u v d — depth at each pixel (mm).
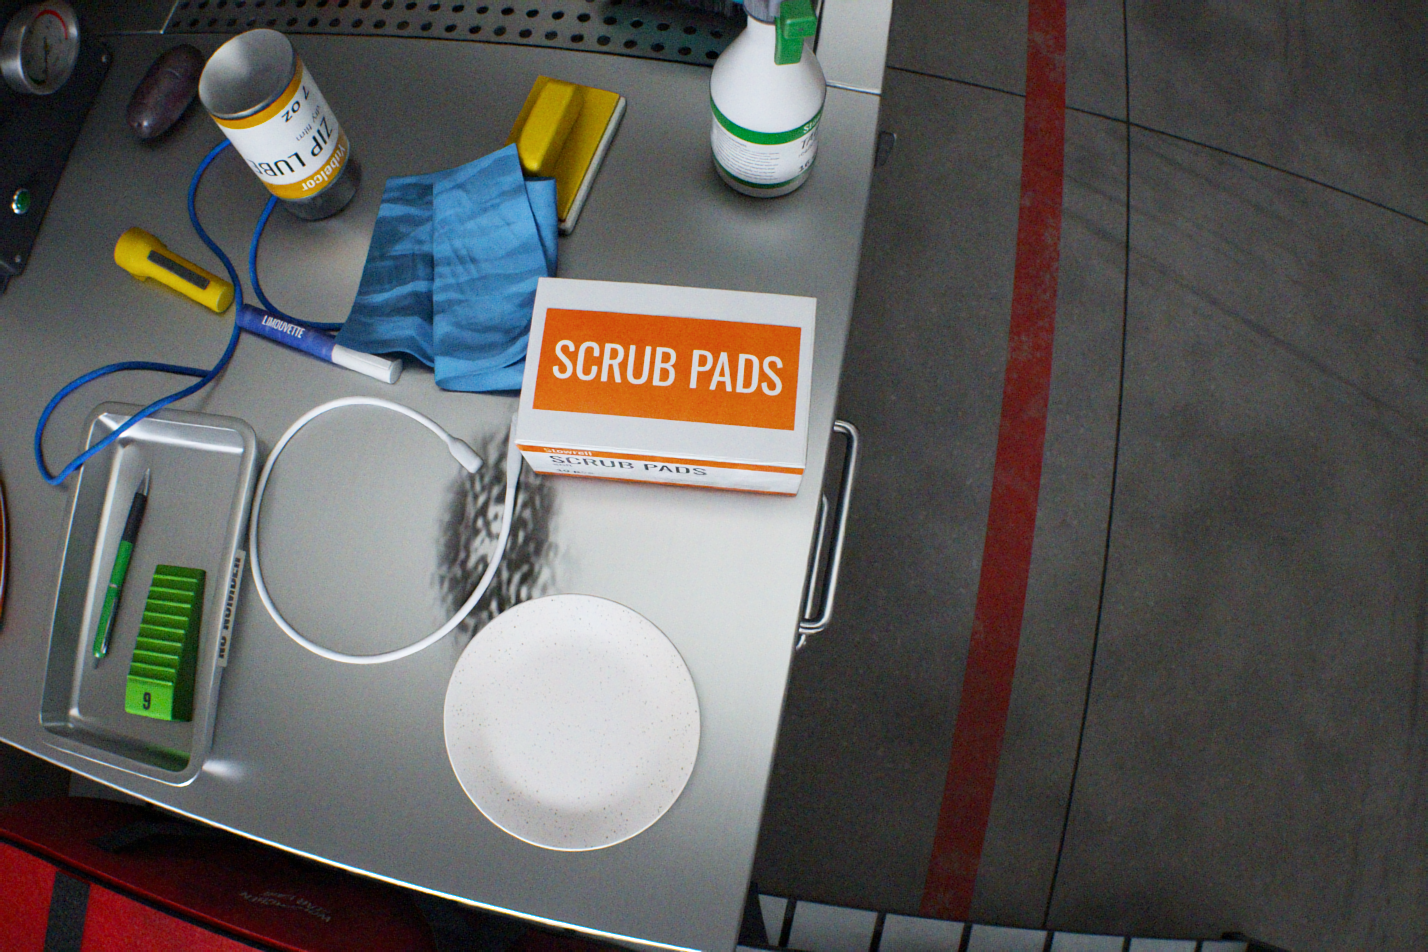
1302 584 1504
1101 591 1517
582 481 644
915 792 1458
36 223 693
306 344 653
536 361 587
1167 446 1560
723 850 594
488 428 653
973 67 1718
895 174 1671
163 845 840
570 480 645
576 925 586
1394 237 1639
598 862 594
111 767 609
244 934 717
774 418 576
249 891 810
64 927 699
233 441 642
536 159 638
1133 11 1749
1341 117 1698
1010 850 1434
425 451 651
